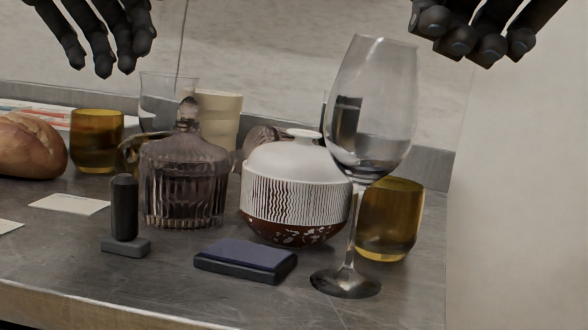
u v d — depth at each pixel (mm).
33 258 323
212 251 411
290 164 455
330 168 482
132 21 418
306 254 502
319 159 477
